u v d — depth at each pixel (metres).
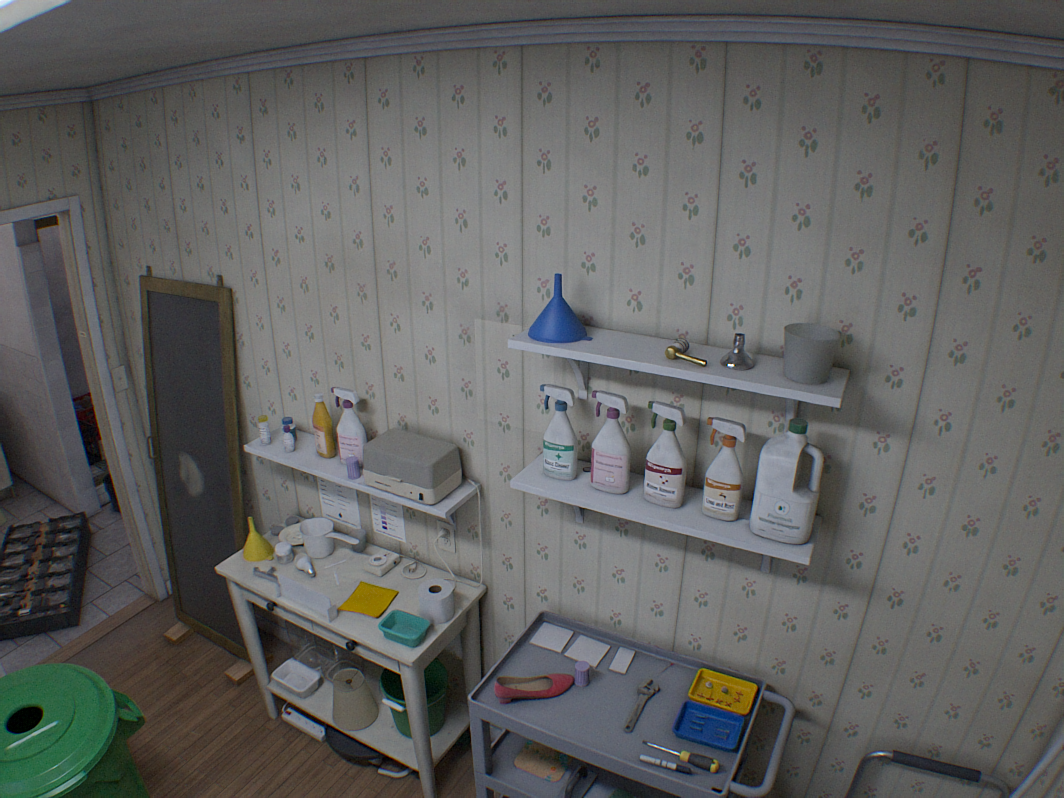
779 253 1.570
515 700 1.910
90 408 4.883
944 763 1.736
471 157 1.856
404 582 2.389
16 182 2.374
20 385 3.945
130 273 2.815
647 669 2.023
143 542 3.252
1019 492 1.471
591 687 1.958
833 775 1.986
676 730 1.794
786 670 1.939
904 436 1.568
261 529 2.948
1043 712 1.593
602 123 1.657
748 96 1.478
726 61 1.472
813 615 1.839
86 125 2.595
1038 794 1.547
